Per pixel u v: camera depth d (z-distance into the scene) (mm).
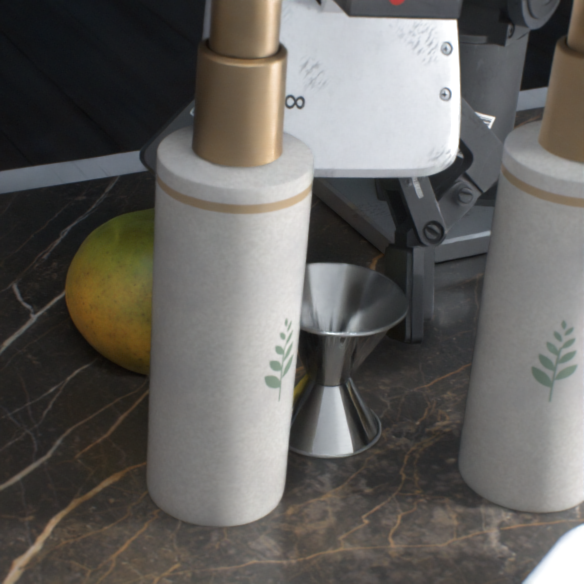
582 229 594
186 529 633
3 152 2568
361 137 656
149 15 3122
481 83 836
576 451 645
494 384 638
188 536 629
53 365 726
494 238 621
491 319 631
